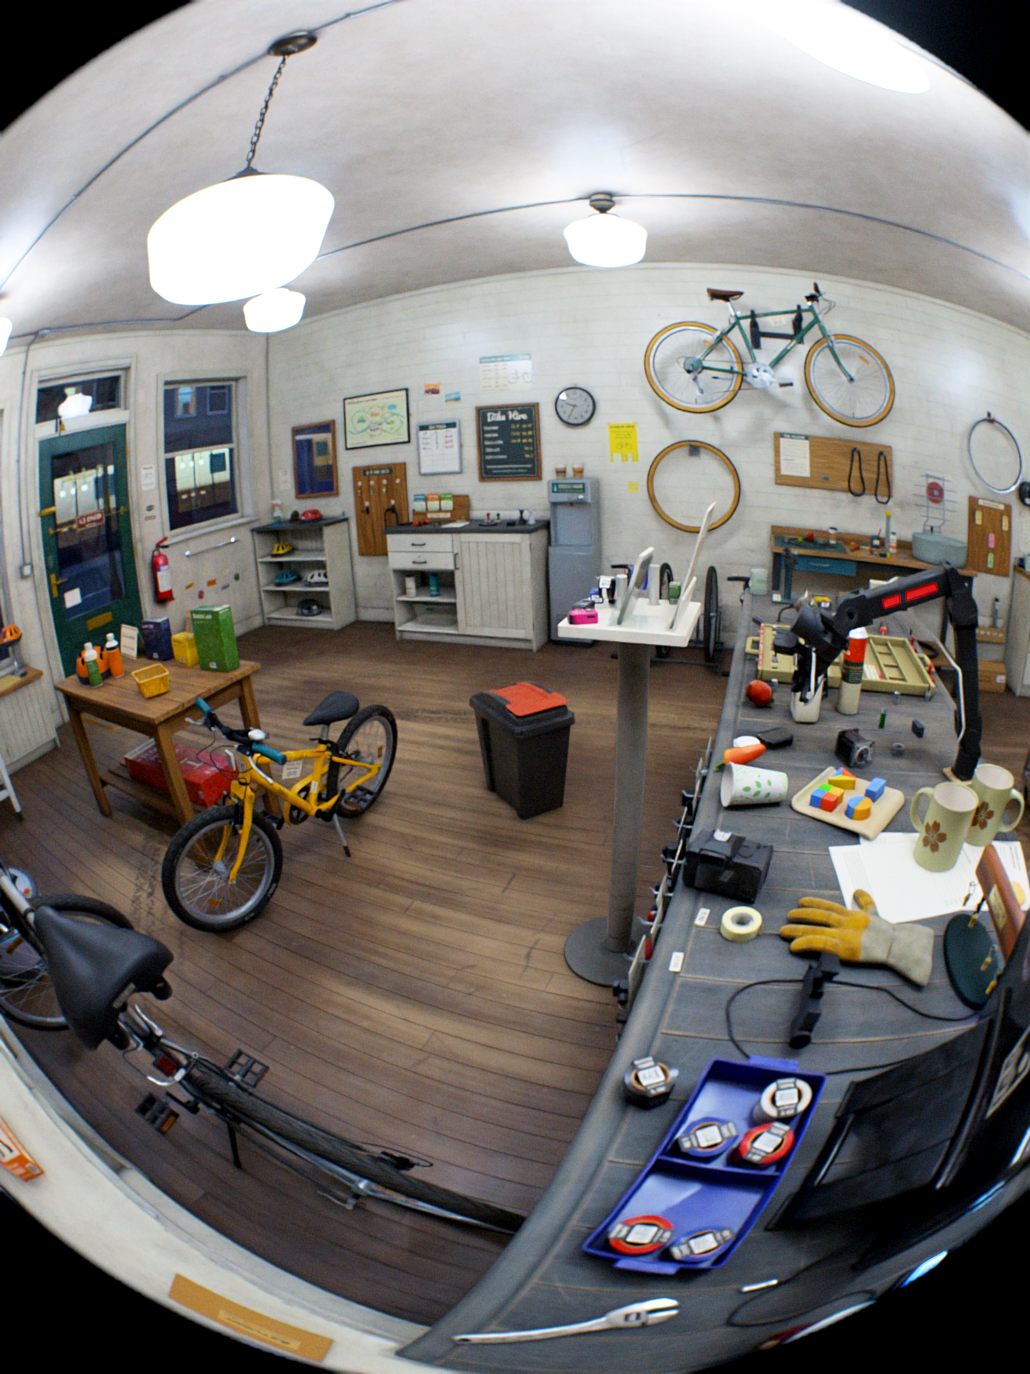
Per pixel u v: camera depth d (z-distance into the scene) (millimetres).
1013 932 454
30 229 979
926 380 3196
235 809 1831
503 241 3252
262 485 5463
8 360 2408
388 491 5112
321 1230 745
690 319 3772
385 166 1885
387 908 2073
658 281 3740
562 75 1103
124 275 2258
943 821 755
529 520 4498
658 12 513
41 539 3241
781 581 4195
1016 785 2267
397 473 5025
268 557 5517
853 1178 266
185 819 2112
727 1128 417
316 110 1181
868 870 826
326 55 754
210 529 4889
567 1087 1311
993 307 2382
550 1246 314
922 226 1681
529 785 2541
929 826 786
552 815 2623
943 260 2025
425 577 5248
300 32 520
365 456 5105
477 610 4659
